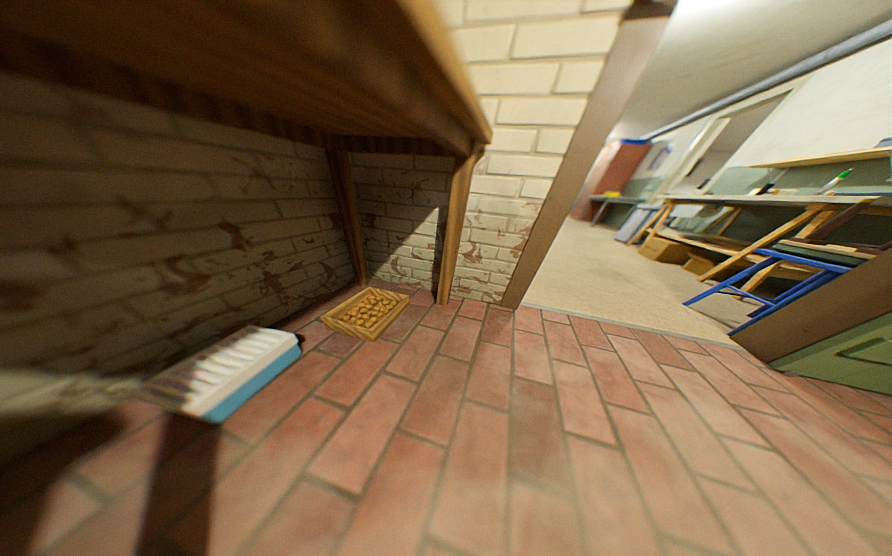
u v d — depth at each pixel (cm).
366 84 17.8
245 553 27.7
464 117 35.8
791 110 182.7
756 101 216.1
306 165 63.0
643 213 241.4
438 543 29.9
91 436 37.9
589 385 57.6
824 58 162.6
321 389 50.1
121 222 36.1
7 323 30.0
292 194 61.7
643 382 60.2
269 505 32.0
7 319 29.9
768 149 190.1
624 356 69.5
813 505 37.4
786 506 36.9
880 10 134.4
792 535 33.5
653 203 330.6
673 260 186.6
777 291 142.7
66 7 17.6
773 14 143.4
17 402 32.5
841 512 36.9
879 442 49.4
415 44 18.3
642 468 40.4
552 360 65.2
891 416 56.4
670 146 328.8
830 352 60.0
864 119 139.2
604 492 36.6
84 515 29.5
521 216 67.2
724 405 55.2
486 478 37.0
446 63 21.0
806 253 73.7
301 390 49.4
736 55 183.6
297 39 12.6
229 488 33.3
